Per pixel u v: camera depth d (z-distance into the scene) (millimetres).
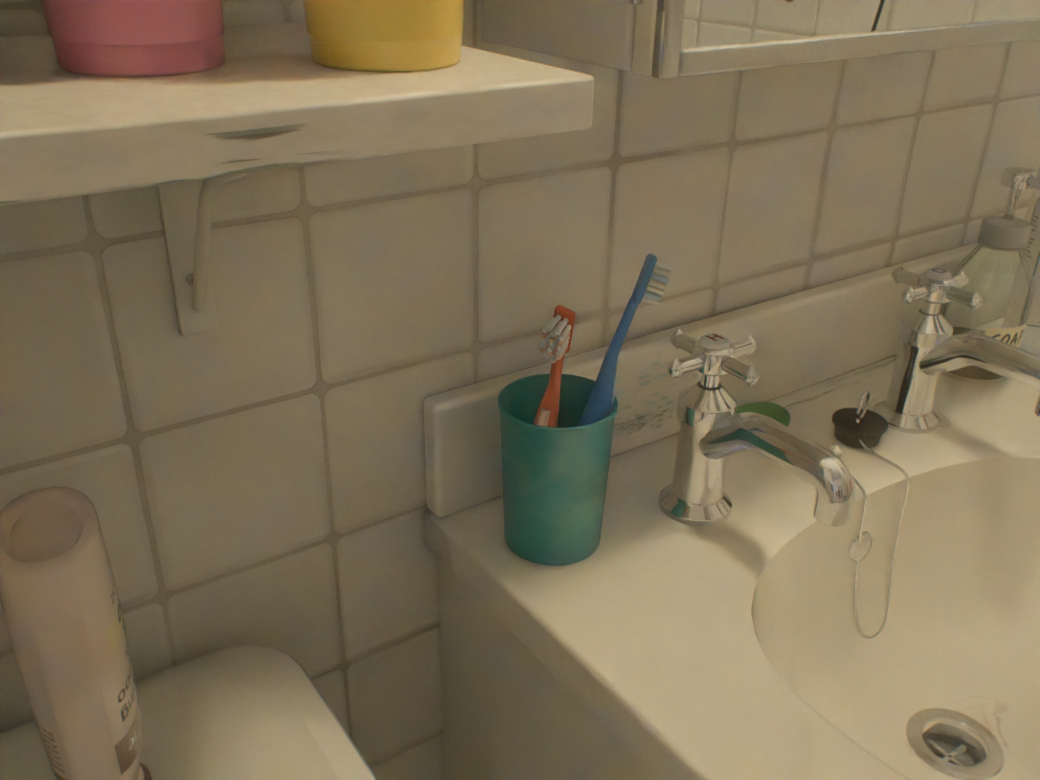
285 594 607
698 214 684
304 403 560
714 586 572
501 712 643
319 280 534
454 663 691
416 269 568
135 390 499
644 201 650
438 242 569
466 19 523
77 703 383
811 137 720
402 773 740
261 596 597
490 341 621
